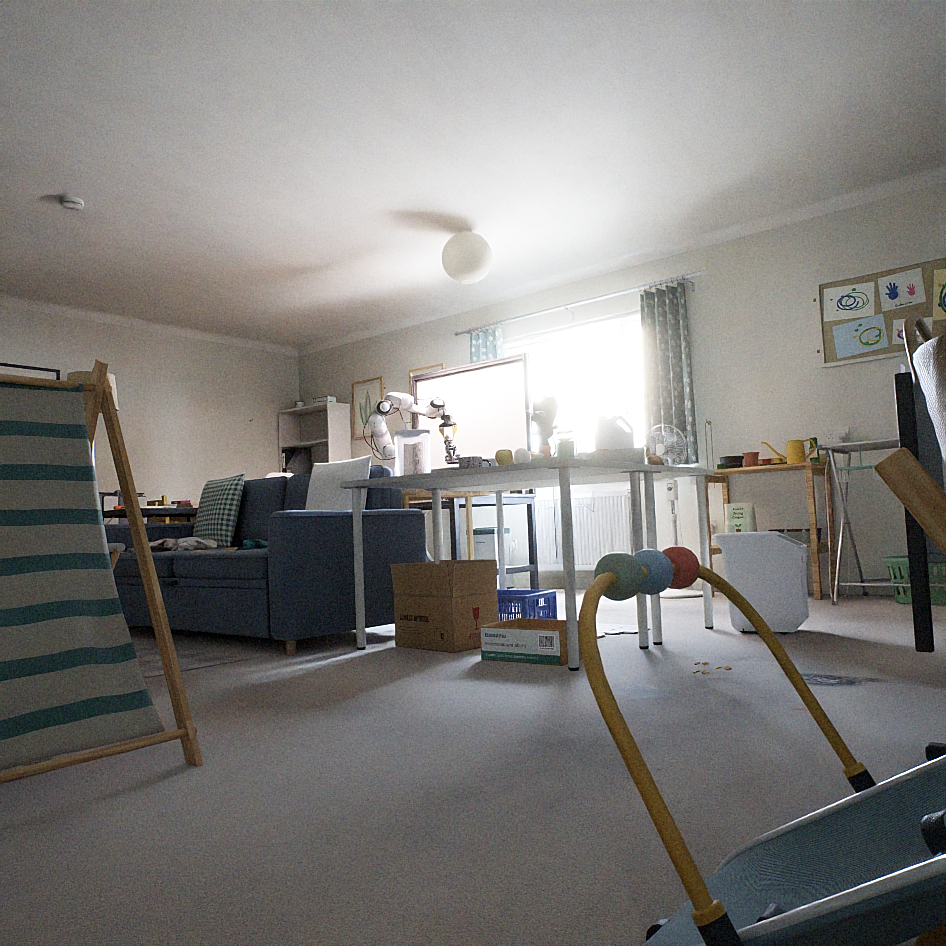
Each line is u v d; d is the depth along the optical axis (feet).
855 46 11.099
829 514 16.302
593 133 13.270
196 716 7.514
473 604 10.998
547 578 20.858
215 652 11.674
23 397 6.472
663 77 11.677
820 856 2.531
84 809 5.016
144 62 10.785
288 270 19.502
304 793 5.149
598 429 12.014
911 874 1.511
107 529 14.743
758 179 15.356
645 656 9.799
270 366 26.952
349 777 5.447
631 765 1.849
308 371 27.512
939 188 15.327
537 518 20.808
